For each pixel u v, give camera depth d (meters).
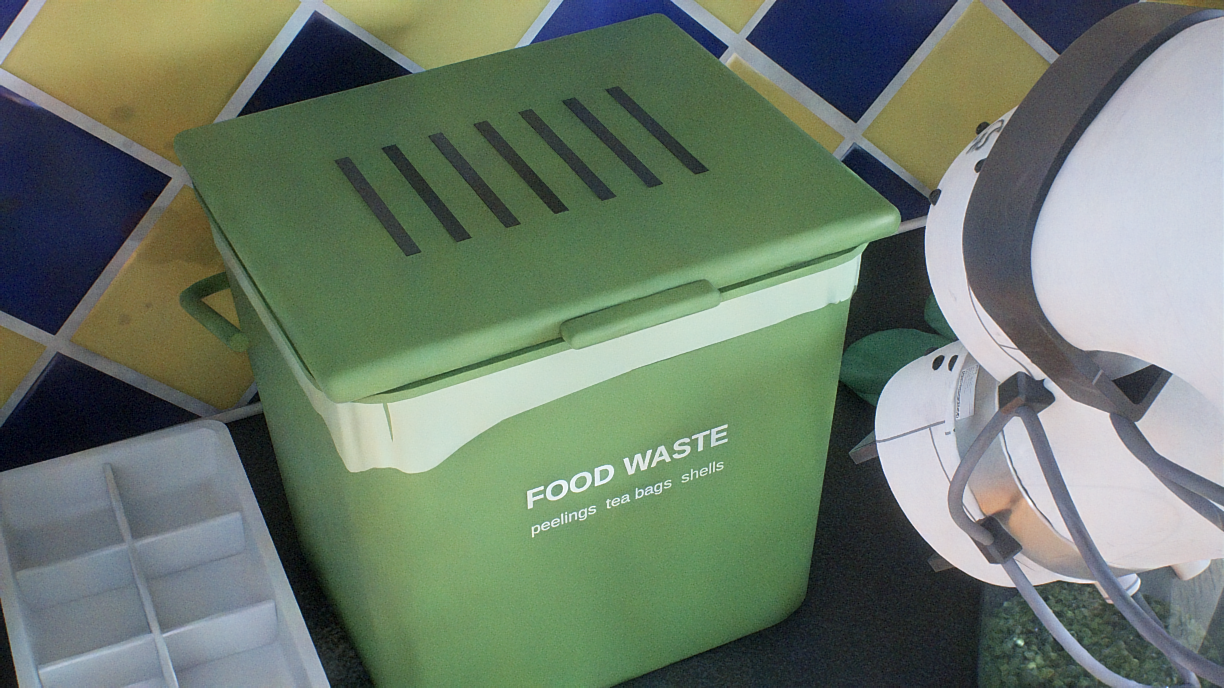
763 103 0.789
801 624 0.844
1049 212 0.382
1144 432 0.431
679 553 0.782
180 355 0.947
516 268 0.694
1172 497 0.442
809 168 0.745
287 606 0.822
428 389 0.664
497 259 0.700
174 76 0.867
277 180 0.752
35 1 0.824
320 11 0.881
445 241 0.711
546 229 0.715
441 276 0.692
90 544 0.900
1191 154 0.342
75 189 0.876
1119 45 0.394
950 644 0.831
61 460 0.909
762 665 0.825
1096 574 0.406
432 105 0.798
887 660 0.825
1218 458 0.425
